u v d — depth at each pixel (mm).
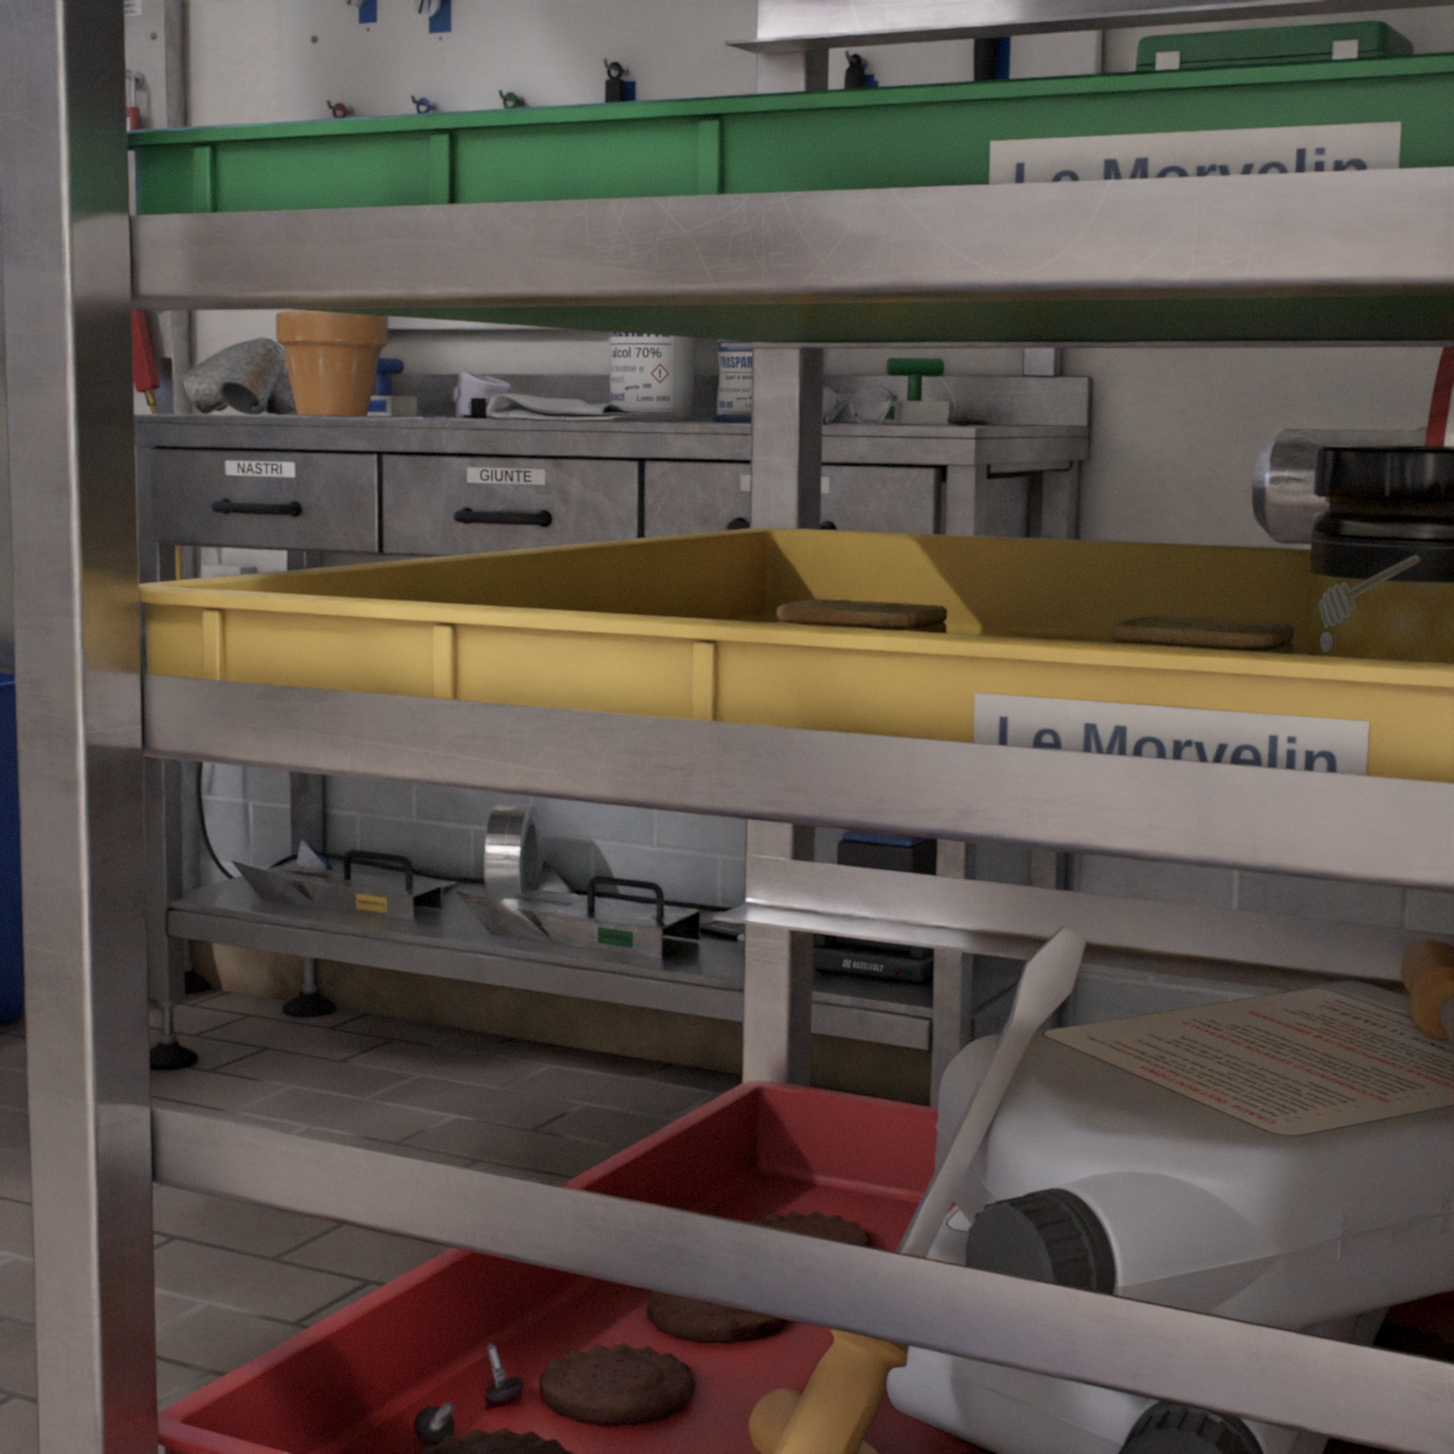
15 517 613
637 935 2784
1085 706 515
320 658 615
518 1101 2952
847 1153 1005
